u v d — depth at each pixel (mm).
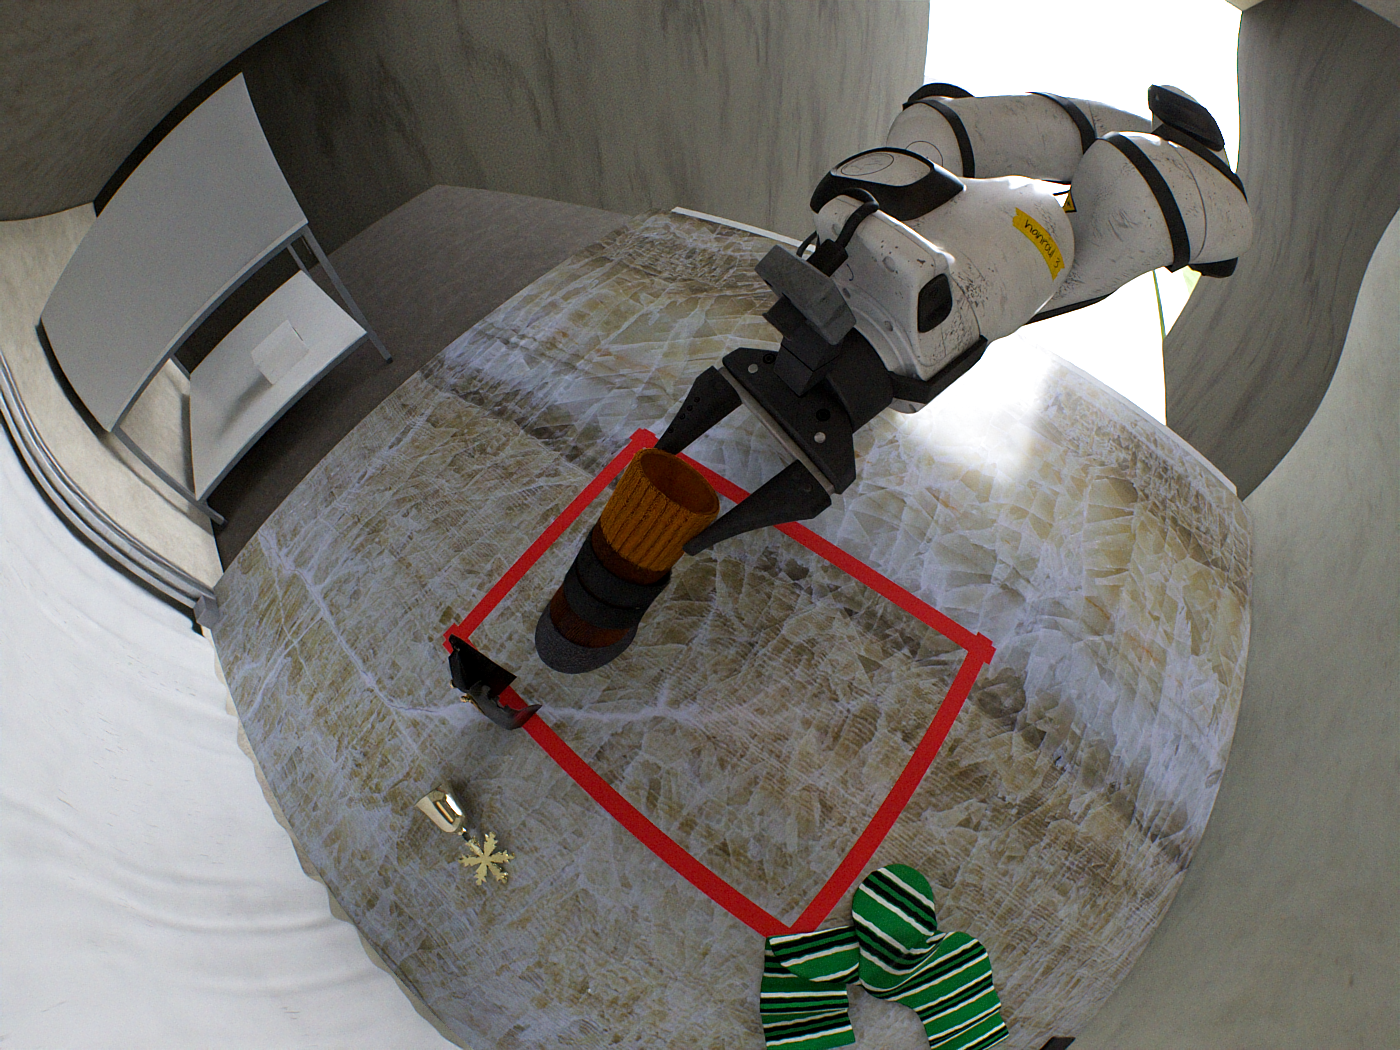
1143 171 161
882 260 170
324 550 595
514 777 431
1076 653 430
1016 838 345
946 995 266
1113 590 457
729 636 491
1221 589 421
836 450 223
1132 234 197
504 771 434
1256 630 859
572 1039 280
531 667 490
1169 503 503
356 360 2179
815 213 279
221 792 337
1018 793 369
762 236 890
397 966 312
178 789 262
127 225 570
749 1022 287
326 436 1895
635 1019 295
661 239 914
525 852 391
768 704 451
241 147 883
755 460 600
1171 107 131
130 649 311
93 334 658
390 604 542
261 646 522
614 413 663
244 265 1223
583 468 619
